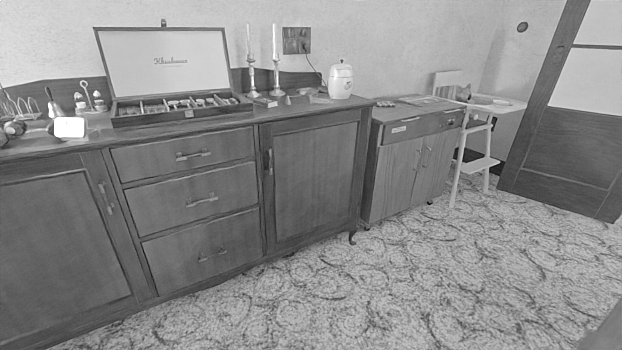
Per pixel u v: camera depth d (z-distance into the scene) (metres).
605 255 1.780
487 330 1.333
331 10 1.646
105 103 1.219
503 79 2.507
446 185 2.544
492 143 2.710
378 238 1.902
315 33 1.655
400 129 1.616
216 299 1.469
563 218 2.121
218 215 1.236
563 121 2.032
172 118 1.044
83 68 1.199
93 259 1.048
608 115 1.881
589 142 1.989
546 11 2.154
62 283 1.028
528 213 2.174
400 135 1.639
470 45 2.391
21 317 1.005
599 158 1.984
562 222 2.077
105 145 0.902
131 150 0.956
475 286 1.558
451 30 2.205
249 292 1.509
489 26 2.414
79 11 1.122
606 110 1.884
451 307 1.440
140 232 1.088
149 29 1.156
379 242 1.867
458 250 1.807
